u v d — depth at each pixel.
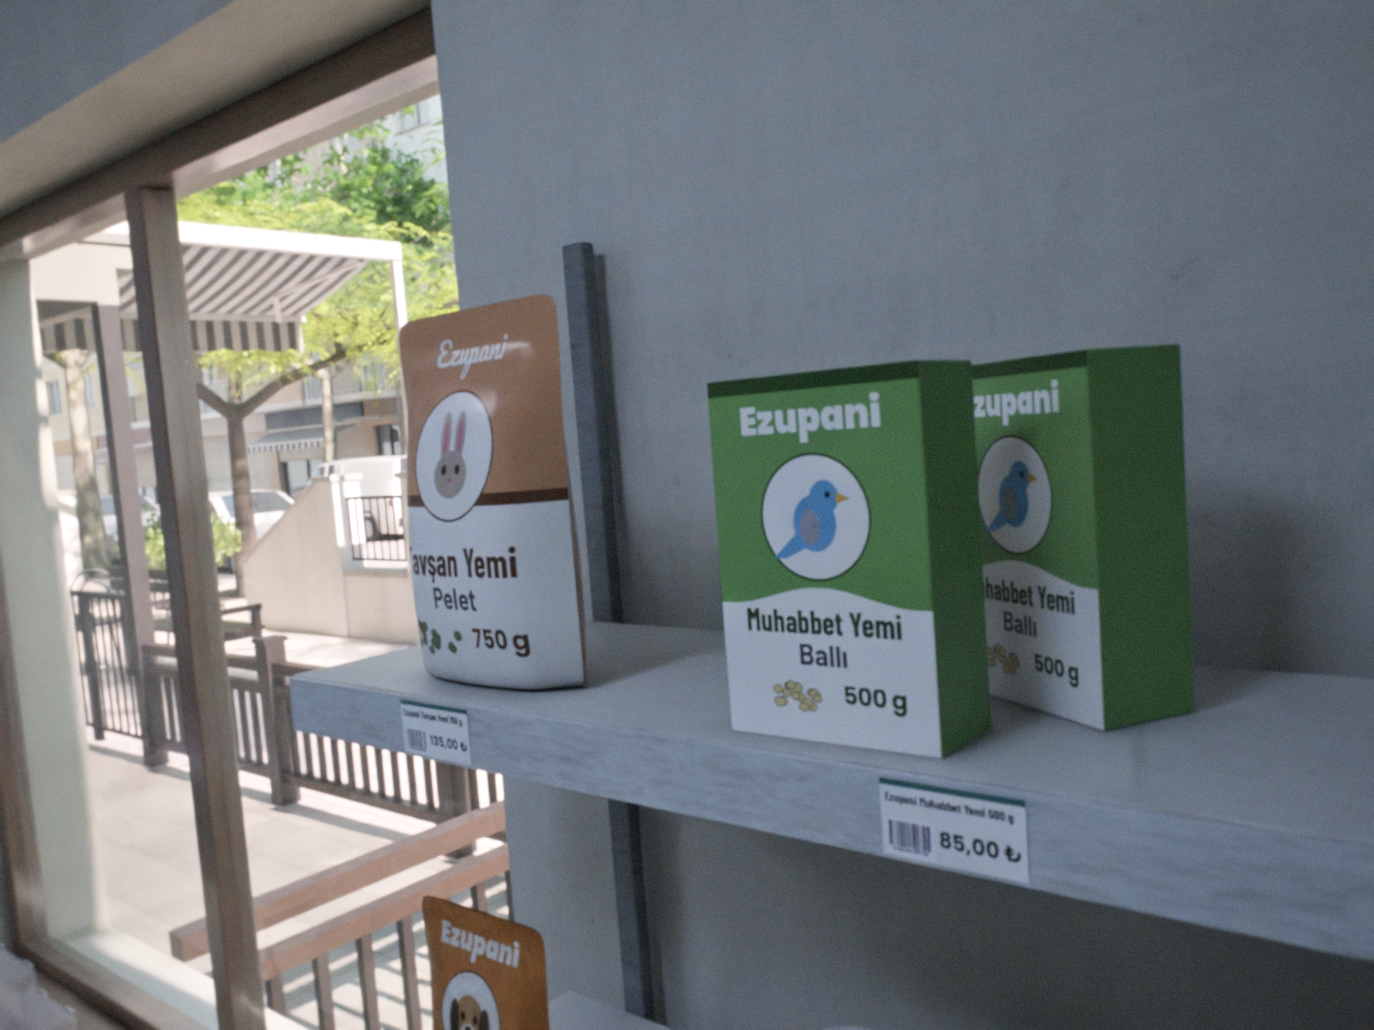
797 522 0.521
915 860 0.475
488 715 0.649
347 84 1.387
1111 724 0.511
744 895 0.890
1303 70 0.581
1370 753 0.453
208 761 1.843
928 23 0.711
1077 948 0.714
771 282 0.809
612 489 0.917
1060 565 0.527
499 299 0.999
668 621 0.910
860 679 0.509
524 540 0.664
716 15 0.815
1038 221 0.679
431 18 1.273
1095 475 0.501
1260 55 0.593
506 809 1.071
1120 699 0.513
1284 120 0.589
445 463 0.699
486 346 0.698
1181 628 0.524
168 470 1.804
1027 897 0.733
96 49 1.441
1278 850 0.382
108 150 1.748
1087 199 0.659
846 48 0.750
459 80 1.001
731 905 0.900
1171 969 0.677
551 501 0.665
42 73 1.552
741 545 0.543
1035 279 0.684
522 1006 0.718
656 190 0.869
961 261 0.714
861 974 0.825
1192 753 0.470
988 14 0.685
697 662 0.731
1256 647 0.626
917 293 0.736
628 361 0.907
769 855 0.869
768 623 0.538
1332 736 0.479
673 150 0.854
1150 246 0.639
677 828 0.929
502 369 0.681
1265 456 0.613
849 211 0.762
